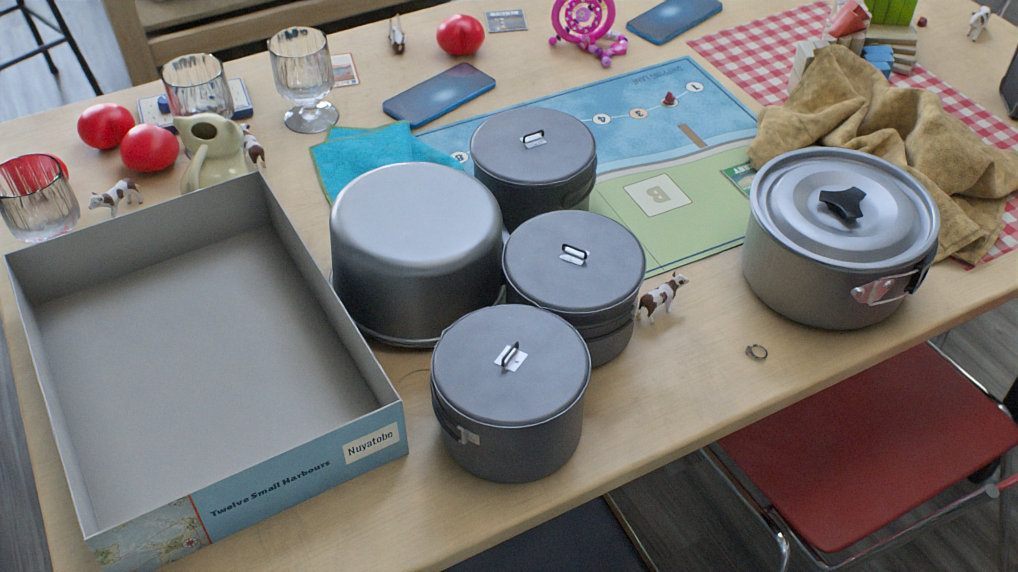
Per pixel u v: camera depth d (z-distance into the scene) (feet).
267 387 3.274
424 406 3.221
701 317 3.494
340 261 3.262
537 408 2.788
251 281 3.631
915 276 3.287
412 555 2.836
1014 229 3.807
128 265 3.641
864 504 4.053
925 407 4.405
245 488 2.778
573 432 2.971
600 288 3.124
